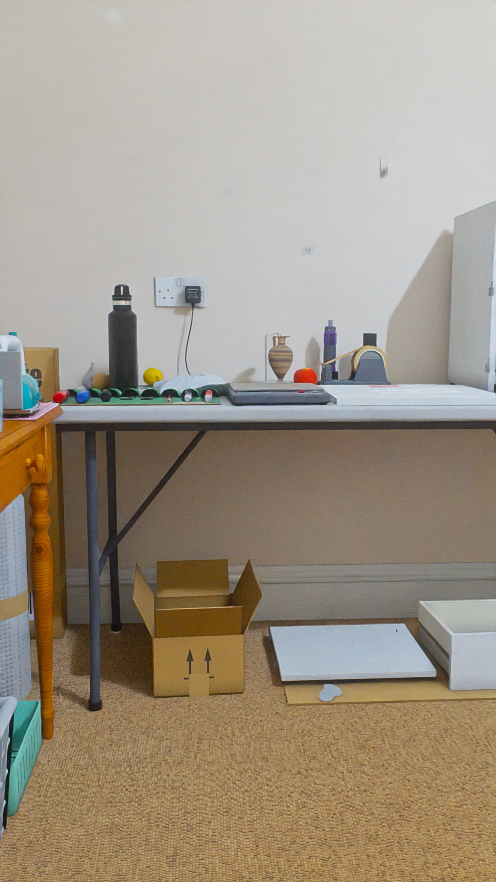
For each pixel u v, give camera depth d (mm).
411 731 1831
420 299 2406
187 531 2469
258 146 2314
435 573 2522
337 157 2332
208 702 1968
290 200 2342
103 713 1912
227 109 2295
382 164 2337
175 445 2428
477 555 2535
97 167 2297
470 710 1930
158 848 1426
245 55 2276
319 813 1527
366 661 2112
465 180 2362
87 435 1869
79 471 2423
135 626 2452
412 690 2018
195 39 2262
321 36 2280
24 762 1588
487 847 1430
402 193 2357
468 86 2324
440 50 2305
